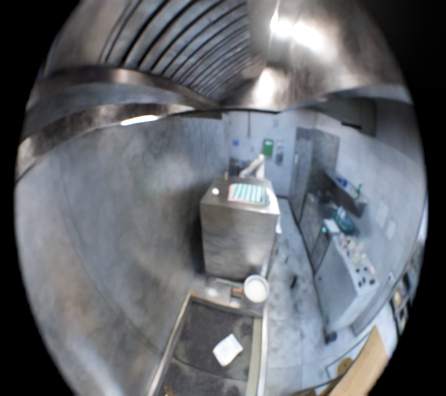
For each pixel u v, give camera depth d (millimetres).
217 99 1215
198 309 909
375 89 89
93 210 272
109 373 178
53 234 117
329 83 301
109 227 340
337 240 1369
